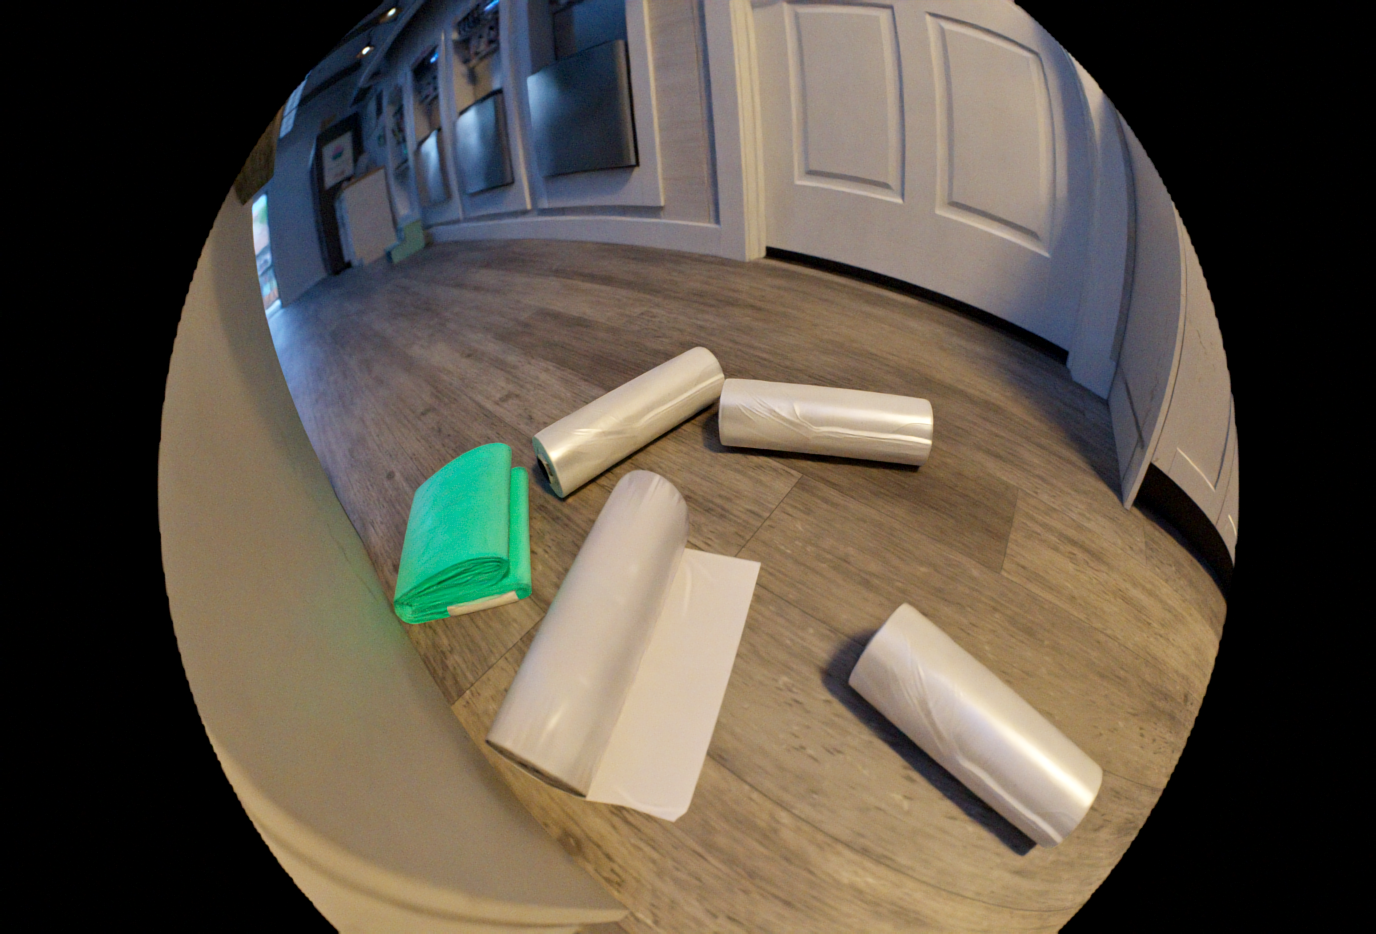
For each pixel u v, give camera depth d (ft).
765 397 2.084
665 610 1.676
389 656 0.963
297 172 9.509
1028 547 1.683
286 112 4.122
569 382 2.901
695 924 0.891
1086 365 2.515
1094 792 0.646
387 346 4.081
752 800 1.171
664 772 1.250
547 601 1.736
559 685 1.119
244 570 0.293
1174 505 1.474
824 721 1.328
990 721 0.958
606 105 3.989
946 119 2.485
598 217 5.364
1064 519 1.756
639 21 3.136
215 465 0.280
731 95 3.293
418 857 0.294
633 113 4.042
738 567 1.788
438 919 0.272
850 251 3.869
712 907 0.931
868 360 2.844
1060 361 2.866
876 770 1.181
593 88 3.917
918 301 3.585
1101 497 1.812
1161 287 1.160
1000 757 0.896
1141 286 1.582
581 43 4.083
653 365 2.949
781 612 1.637
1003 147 2.268
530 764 1.025
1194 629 0.973
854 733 1.283
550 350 3.280
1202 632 0.898
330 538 1.056
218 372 0.349
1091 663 1.211
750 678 1.466
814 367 2.803
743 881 0.986
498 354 3.365
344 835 0.190
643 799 1.188
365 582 1.319
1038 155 2.058
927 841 0.969
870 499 1.988
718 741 1.319
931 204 3.065
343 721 0.383
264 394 0.779
